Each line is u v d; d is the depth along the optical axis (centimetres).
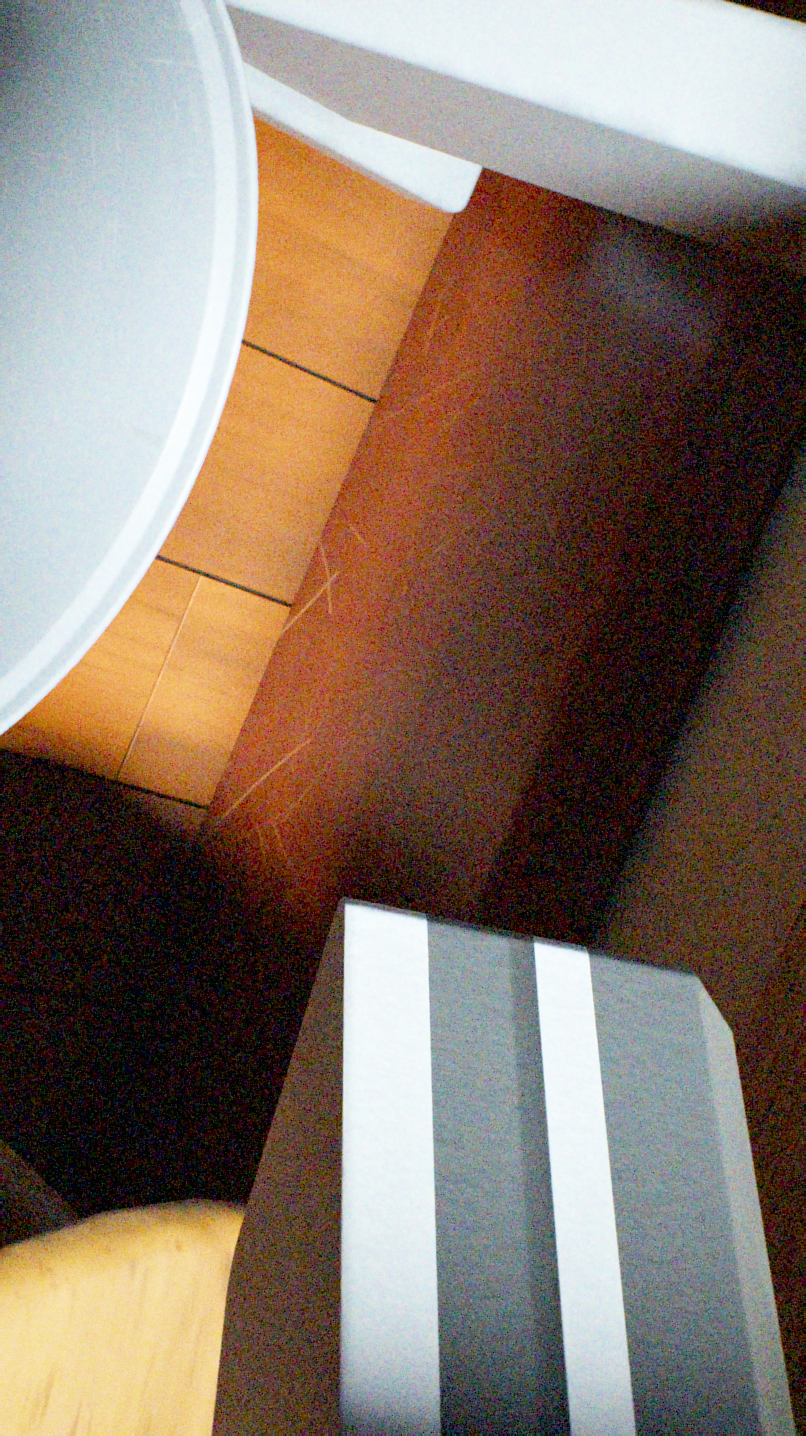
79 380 88.3
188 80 83.5
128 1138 133.0
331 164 126.4
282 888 130.9
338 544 132.5
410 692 129.2
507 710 126.5
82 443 87.9
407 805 128.3
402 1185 11.2
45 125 87.8
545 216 129.7
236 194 84.9
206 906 132.9
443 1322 10.6
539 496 127.5
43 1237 64.9
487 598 128.0
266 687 133.2
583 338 127.7
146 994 133.8
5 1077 130.6
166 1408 66.7
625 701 124.4
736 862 122.0
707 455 124.2
